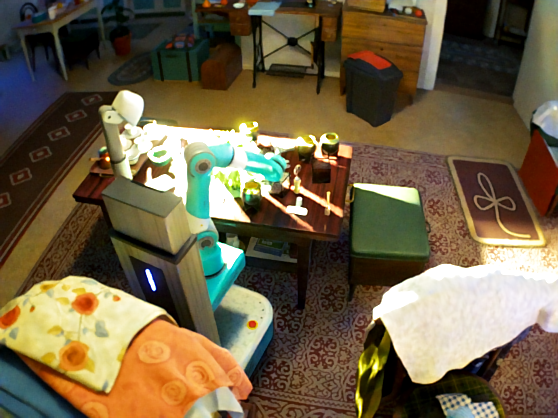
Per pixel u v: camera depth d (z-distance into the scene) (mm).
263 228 1687
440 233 2439
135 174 1881
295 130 3258
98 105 3680
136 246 1132
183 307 1249
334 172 1899
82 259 2310
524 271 2197
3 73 4655
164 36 4999
